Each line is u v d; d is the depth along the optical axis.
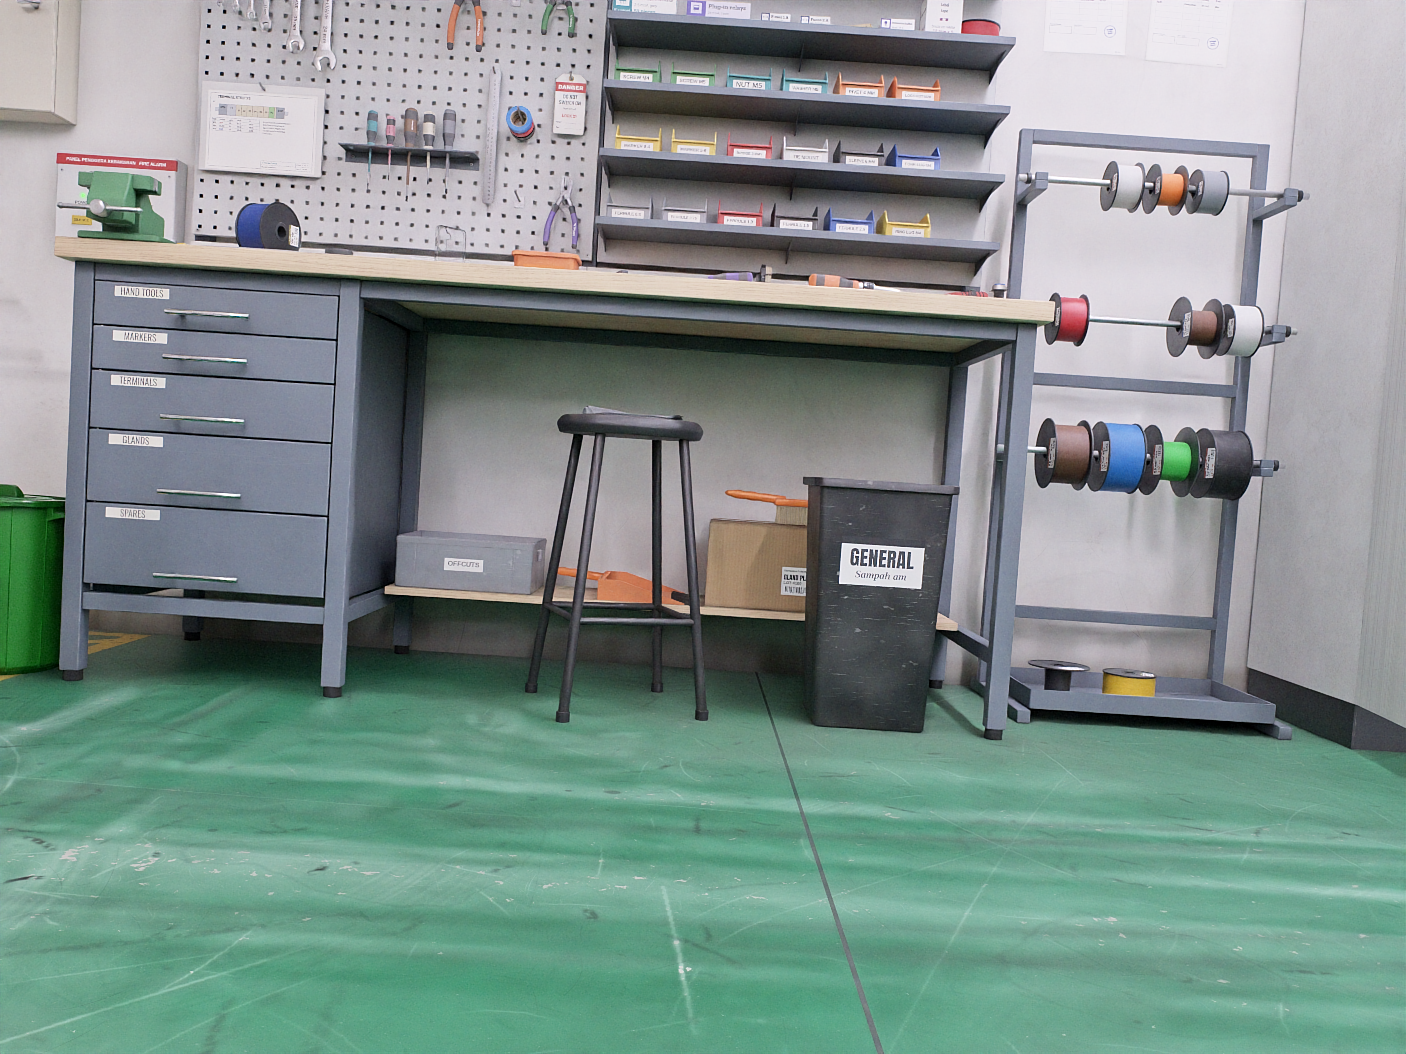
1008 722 2.608
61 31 2.896
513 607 3.056
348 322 2.364
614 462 3.038
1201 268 3.015
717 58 2.925
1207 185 2.713
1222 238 3.012
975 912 1.415
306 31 2.899
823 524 2.393
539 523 3.045
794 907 1.392
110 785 1.701
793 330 2.727
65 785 1.687
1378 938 1.416
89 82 2.989
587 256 2.925
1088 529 3.048
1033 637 3.061
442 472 3.038
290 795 1.709
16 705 2.157
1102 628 3.060
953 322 2.371
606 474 3.039
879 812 1.821
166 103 2.992
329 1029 1.026
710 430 3.034
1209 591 3.056
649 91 2.762
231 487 2.380
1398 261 2.473
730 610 2.705
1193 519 3.047
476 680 2.695
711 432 3.034
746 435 3.035
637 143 2.765
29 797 1.621
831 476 3.040
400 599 2.892
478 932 1.258
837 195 2.942
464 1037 1.028
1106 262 3.014
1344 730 2.588
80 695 2.274
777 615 2.706
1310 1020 1.174
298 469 2.379
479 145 2.913
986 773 2.120
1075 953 1.307
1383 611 2.420
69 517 2.383
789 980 1.188
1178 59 2.989
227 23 2.898
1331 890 1.585
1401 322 2.436
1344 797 2.115
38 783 1.688
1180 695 2.924
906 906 1.420
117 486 2.380
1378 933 1.433
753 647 3.062
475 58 2.903
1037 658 3.064
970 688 3.027
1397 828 1.926
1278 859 1.711
